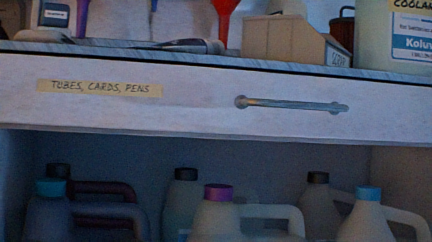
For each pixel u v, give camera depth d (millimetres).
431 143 685
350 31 870
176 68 573
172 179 954
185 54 575
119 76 557
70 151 906
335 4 1020
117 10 913
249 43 697
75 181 829
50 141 896
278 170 1006
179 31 942
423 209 863
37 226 613
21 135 751
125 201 850
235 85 590
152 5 867
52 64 539
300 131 612
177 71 573
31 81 534
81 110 548
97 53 551
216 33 960
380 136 641
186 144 959
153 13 929
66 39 604
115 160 927
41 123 538
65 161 904
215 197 680
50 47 538
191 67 577
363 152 1053
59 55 566
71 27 893
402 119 649
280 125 606
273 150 1002
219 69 585
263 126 601
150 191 944
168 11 936
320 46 643
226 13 866
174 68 572
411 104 652
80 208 648
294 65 608
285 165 1009
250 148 990
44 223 614
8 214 655
